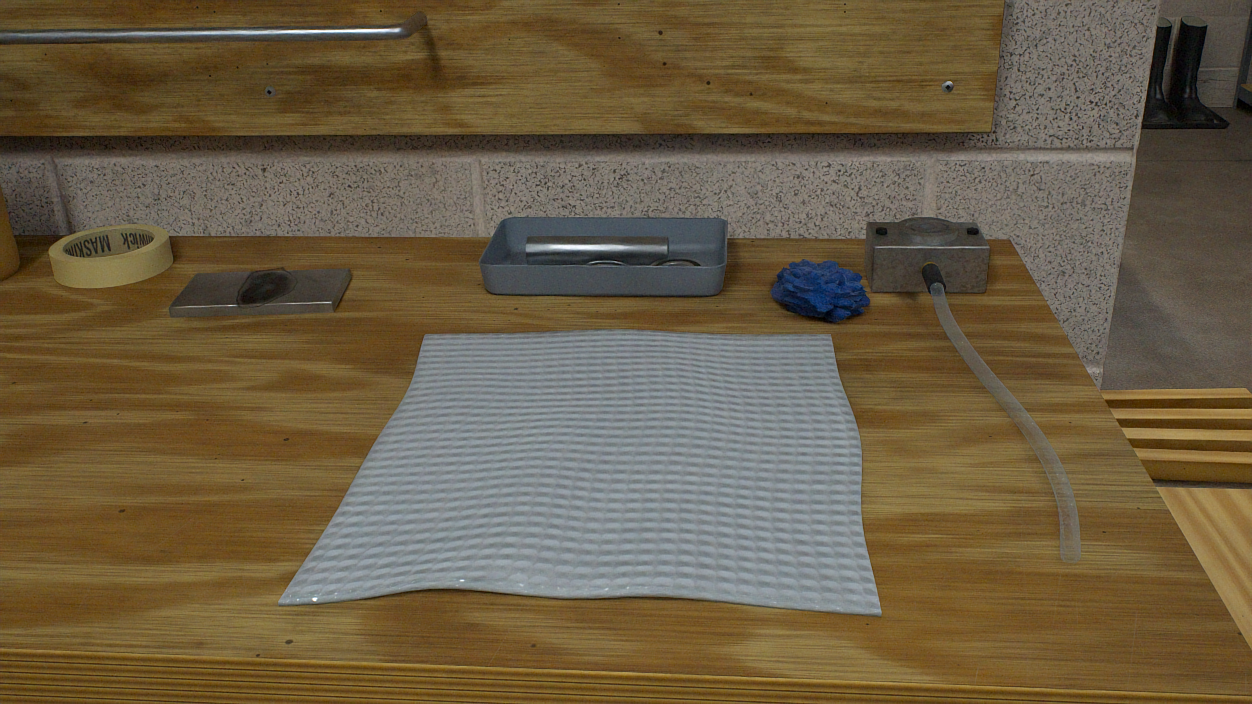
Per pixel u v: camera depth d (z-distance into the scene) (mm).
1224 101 5031
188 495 720
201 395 840
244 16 1037
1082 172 1057
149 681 594
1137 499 687
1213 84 5006
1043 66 1023
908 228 980
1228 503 2272
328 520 691
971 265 956
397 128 1067
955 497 694
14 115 1094
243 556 660
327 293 982
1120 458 729
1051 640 577
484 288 1006
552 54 1027
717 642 583
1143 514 673
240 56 1052
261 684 589
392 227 1138
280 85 1060
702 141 1079
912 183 1075
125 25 1050
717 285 967
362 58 1043
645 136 1080
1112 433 756
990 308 939
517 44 1026
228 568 650
